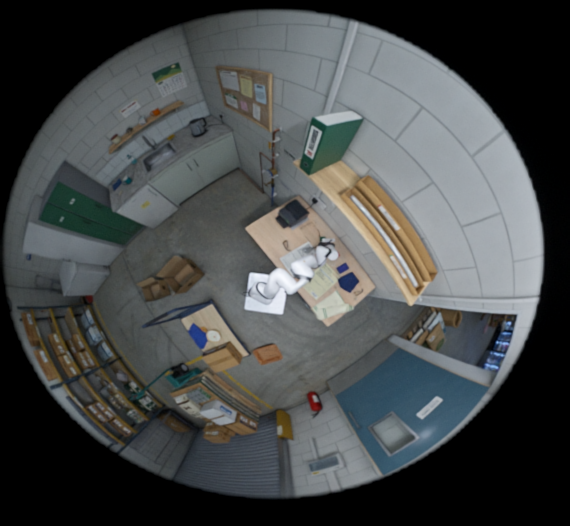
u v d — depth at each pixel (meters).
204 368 1.889
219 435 0.999
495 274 0.225
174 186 1.763
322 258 1.104
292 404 1.792
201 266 2.120
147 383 1.757
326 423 1.128
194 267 1.968
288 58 0.304
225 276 2.105
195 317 1.827
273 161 1.264
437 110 0.147
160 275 1.758
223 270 2.116
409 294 0.645
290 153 1.071
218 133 1.433
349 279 1.342
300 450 0.739
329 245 1.187
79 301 1.914
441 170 0.317
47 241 0.614
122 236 1.886
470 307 0.406
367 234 0.686
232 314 2.032
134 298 2.024
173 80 0.681
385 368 1.389
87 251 1.393
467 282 0.410
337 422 1.062
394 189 0.596
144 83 0.491
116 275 2.070
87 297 1.956
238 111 1.035
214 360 1.542
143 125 0.952
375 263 1.158
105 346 1.658
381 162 0.549
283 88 0.544
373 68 0.165
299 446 0.826
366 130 0.473
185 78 0.740
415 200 0.525
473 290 0.376
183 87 0.859
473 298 0.375
